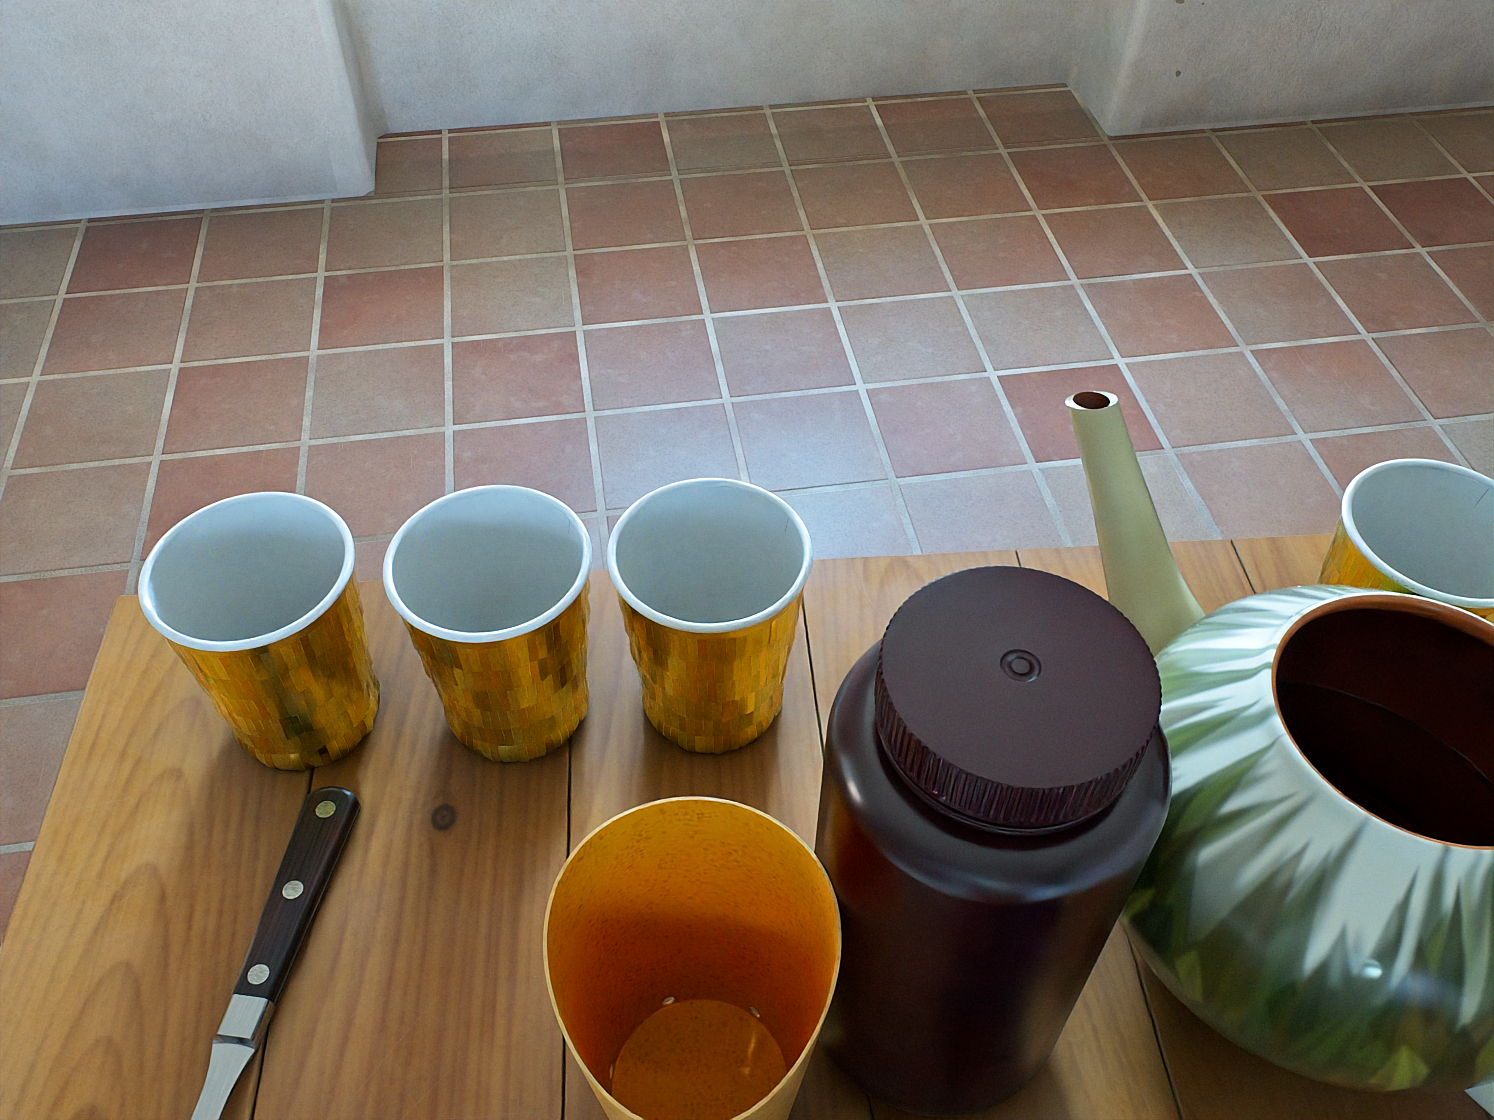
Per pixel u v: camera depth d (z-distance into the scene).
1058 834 0.312
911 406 1.835
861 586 0.595
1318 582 0.532
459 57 2.238
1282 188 2.222
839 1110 0.438
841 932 0.356
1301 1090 0.443
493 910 0.485
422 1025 0.456
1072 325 1.962
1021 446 1.783
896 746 0.312
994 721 0.303
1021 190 2.212
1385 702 0.492
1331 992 0.366
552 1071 0.445
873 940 0.352
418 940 0.477
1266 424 1.816
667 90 2.346
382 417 1.809
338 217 2.139
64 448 1.761
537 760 0.530
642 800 0.518
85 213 2.126
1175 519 1.690
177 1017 0.457
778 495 1.715
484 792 0.520
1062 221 2.150
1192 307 1.995
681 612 0.550
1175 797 0.395
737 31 2.284
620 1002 0.433
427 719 0.543
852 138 2.320
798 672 0.561
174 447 1.764
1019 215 2.161
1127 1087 0.444
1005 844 0.310
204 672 0.467
